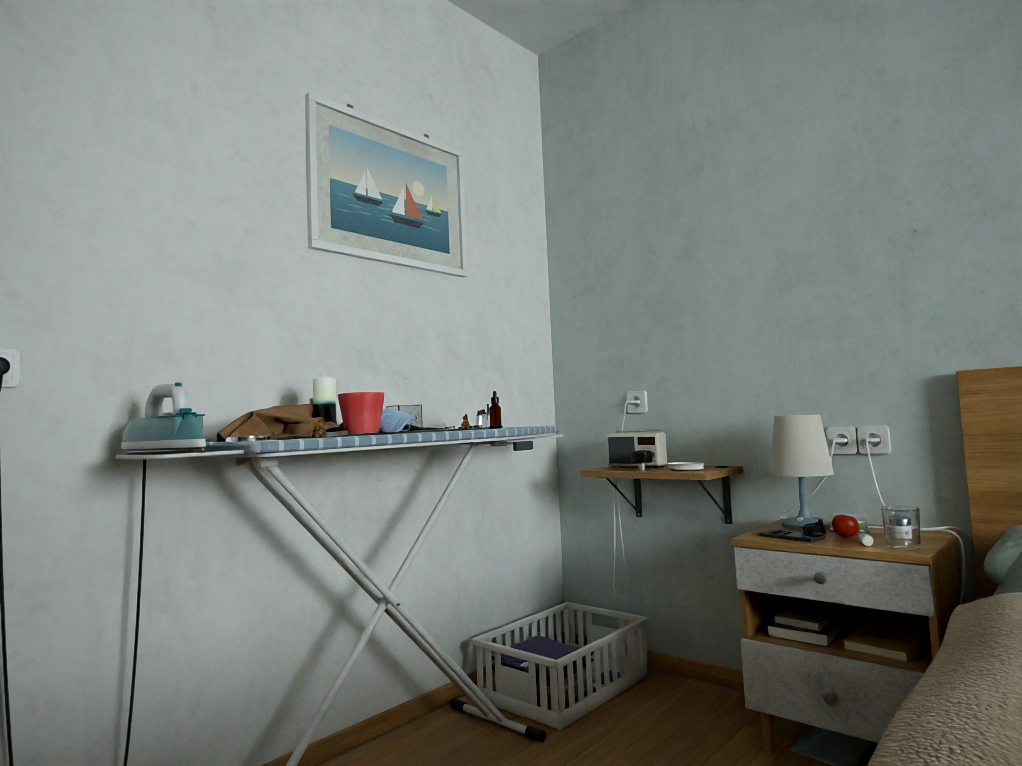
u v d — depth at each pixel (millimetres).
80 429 1417
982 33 1729
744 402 2131
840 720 1548
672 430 2301
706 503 2208
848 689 1538
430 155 2250
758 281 2111
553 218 2692
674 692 2107
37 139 1403
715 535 2184
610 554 2458
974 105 1736
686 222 2289
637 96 2438
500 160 2537
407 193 2158
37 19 1422
